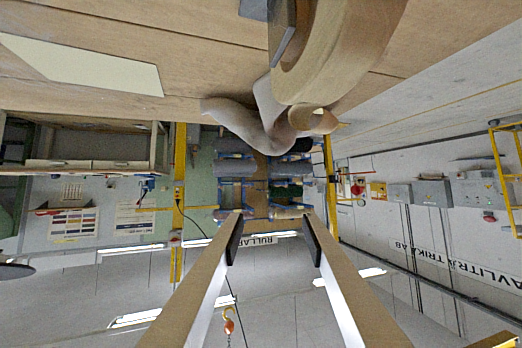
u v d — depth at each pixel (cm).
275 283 492.1
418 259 382.3
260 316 371.3
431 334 321.5
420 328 334.9
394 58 18.1
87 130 216.7
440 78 140.7
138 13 13.0
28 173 158.3
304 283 489.9
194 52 16.9
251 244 260.6
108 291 467.1
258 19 13.2
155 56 17.3
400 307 391.2
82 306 410.6
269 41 9.9
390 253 442.4
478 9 13.1
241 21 13.7
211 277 5.6
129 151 233.2
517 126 254.6
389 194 432.3
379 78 21.6
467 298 300.6
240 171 213.5
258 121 25.3
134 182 229.8
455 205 308.5
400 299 417.4
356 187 252.6
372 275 325.3
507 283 266.7
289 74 9.7
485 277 288.2
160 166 224.1
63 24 13.7
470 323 304.4
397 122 245.0
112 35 14.8
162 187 225.7
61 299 437.2
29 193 199.9
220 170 205.4
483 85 152.1
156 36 15.0
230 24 14.0
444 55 17.8
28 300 435.3
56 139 213.7
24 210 196.7
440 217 344.8
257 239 264.0
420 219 379.8
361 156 531.9
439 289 326.3
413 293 390.8
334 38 6.3
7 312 394.8
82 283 507.3
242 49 16.6
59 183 208.6
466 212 311.3
